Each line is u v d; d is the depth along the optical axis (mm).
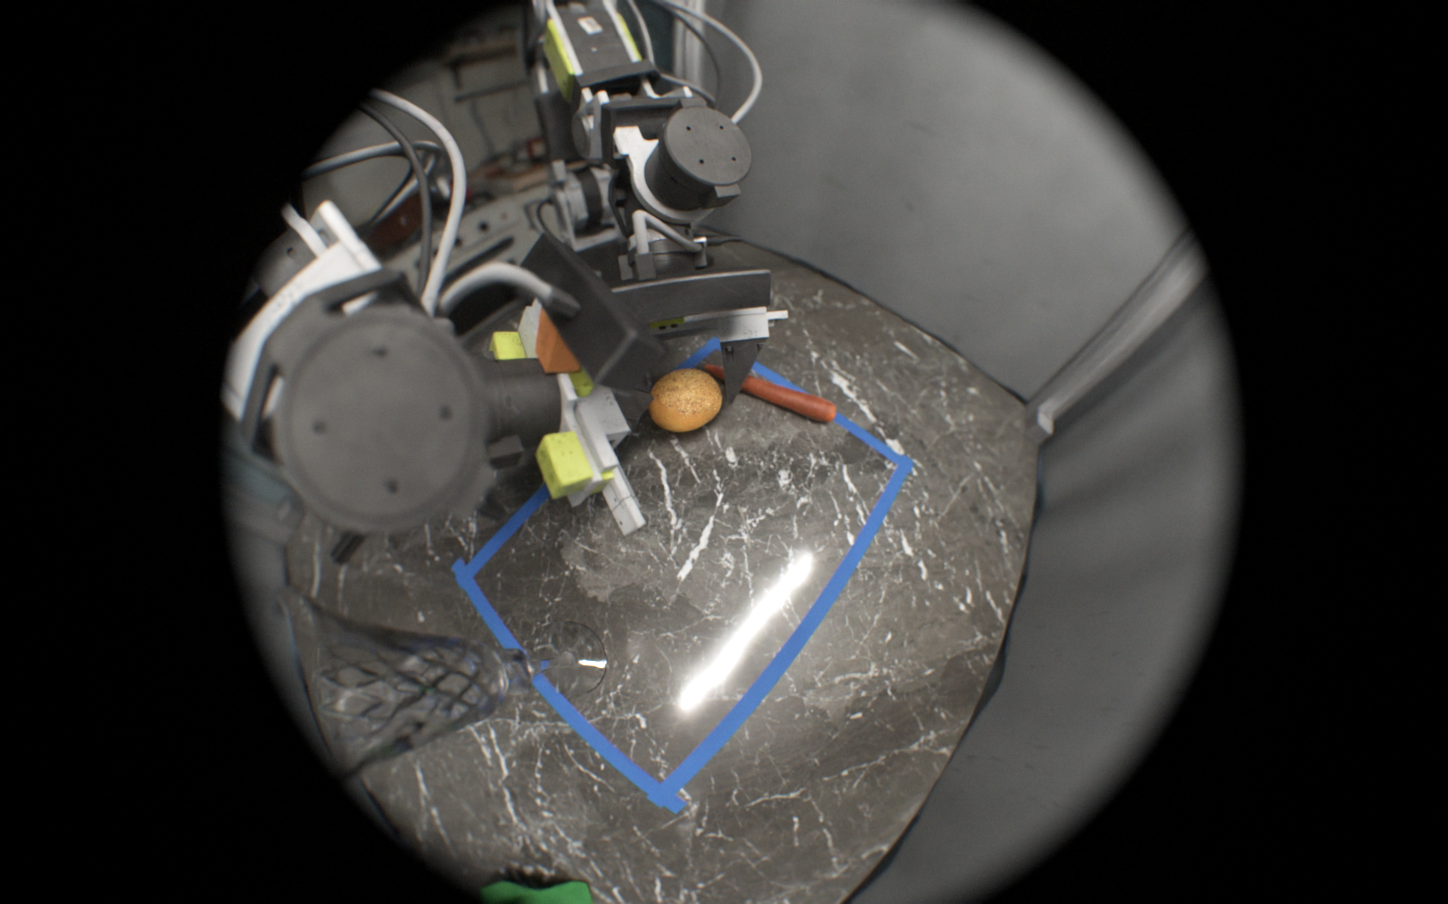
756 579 285
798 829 167
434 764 150
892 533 315
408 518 60
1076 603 191
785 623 266
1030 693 186
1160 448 164
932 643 257
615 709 216
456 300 105
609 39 131
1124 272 205
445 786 141
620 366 128
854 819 170
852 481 342
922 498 338
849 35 206
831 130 350
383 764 128
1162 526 132
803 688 237
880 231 435
